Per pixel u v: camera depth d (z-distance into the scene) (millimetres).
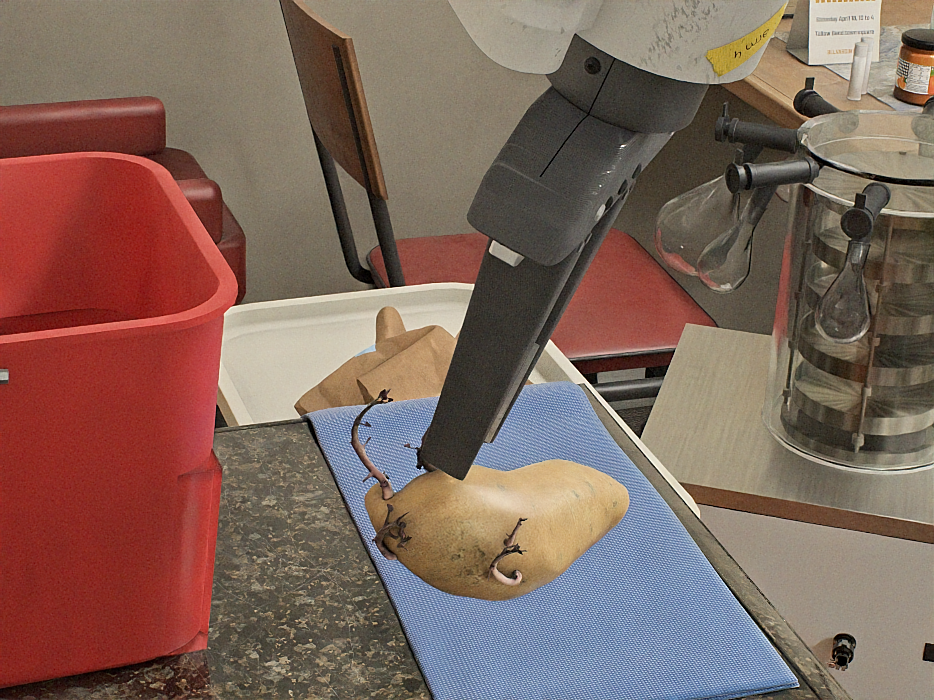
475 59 2655
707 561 928
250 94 2562
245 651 846
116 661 823
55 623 800
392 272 2072
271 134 2600
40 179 902
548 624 873
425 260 2371
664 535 948
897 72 2155
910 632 1641
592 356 2176
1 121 2290
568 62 555
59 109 2317
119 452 767
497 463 1011
